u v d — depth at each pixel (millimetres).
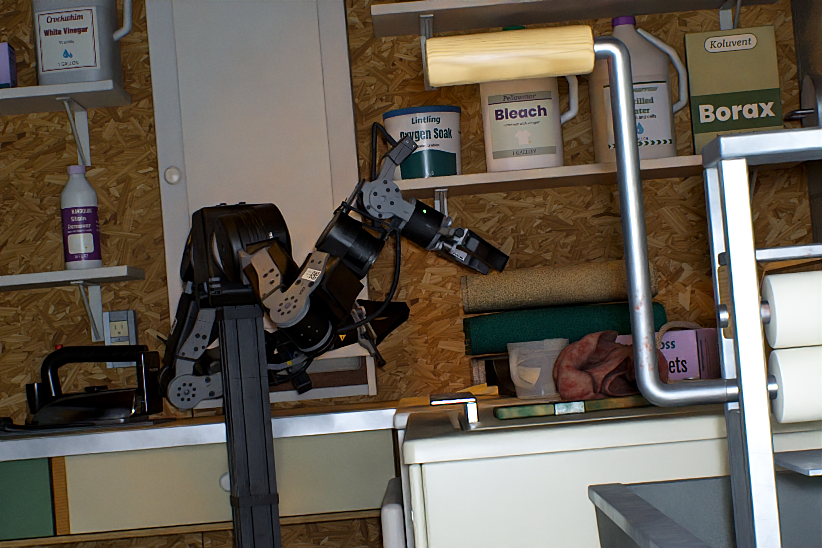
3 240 3576
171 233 3428
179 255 3427
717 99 3417
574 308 3250
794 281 1084
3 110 3512
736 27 3480
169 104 3438
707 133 3418
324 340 2534
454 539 1712
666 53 3435
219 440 3134
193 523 3137
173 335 3010
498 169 3372
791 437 1714
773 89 3407
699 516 1660
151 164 3579
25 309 3570
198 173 3427
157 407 3343
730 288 1069
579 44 1090
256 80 3433
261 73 3434
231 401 2812
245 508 2808
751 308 1064
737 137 1068
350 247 2564
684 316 3559
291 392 3530
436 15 3394
